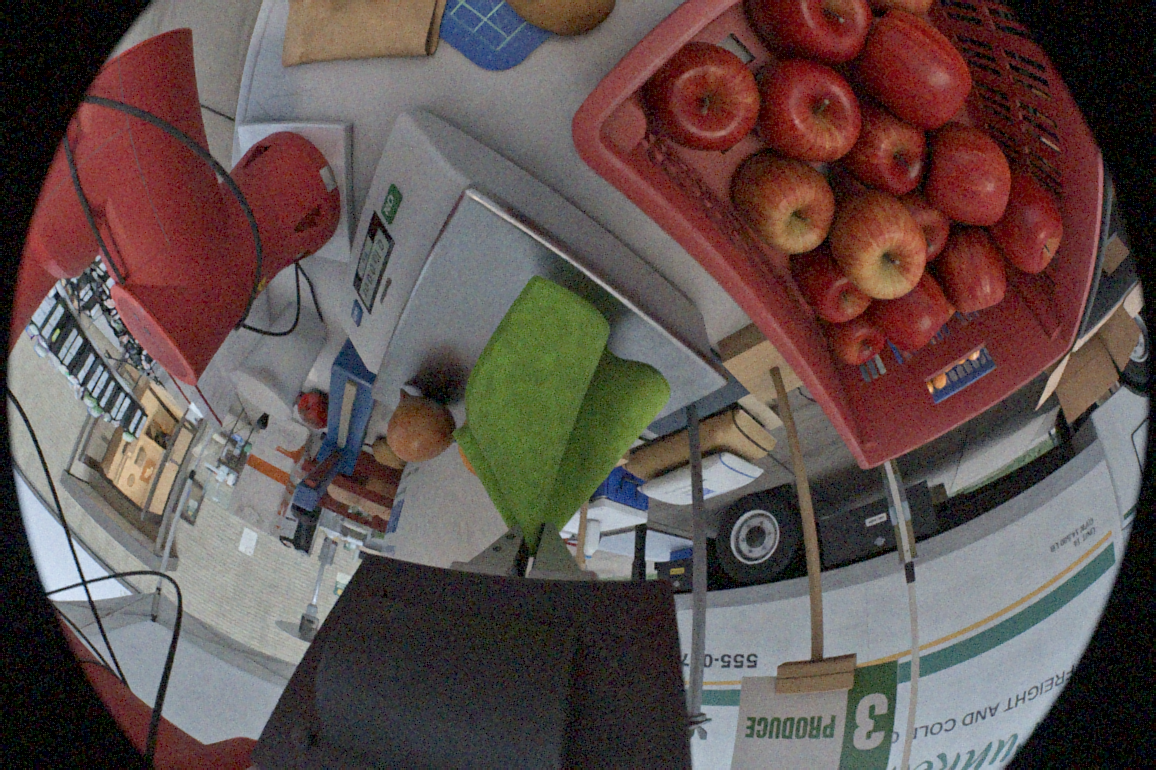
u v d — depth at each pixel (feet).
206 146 0.327
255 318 1.398
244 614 9.540
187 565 8.220
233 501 1.783
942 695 1.990
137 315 0.314
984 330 0.597
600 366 0.758
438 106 0.679
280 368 1.787
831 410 0.651
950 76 0.165
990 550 2.800
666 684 0.183
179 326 0.399
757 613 6.807
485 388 0.454
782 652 5.673
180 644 2.399
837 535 6.259
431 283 0.742
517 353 0.474
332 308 1.319
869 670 0.460
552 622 0.244
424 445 0.986
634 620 0.241
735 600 7.484
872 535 5.507
